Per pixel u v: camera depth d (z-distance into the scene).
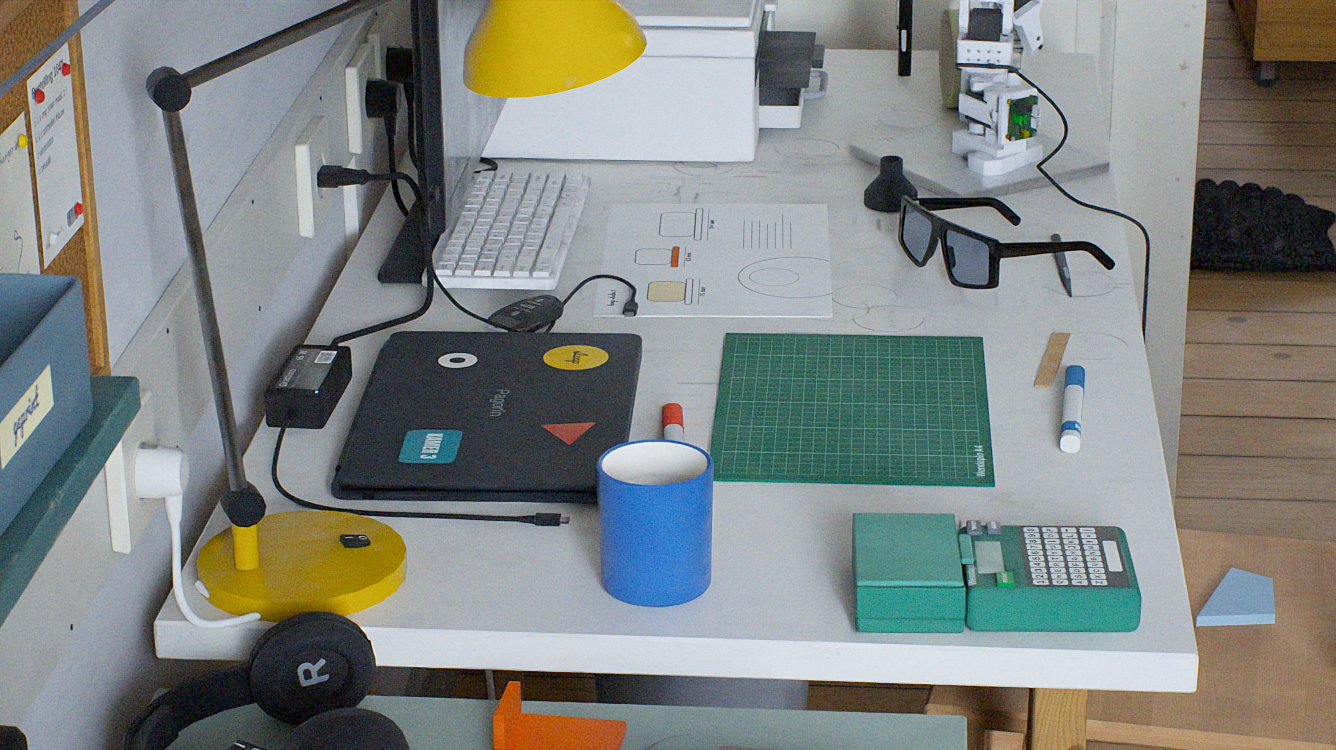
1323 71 5.755
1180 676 1.972
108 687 2.010
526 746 1.925
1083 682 1.981
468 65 2.003
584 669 2.010
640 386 2.407
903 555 2.018
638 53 1.999
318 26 1.944
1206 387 4.285
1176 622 2.010
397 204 2.789
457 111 2.508
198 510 2.254
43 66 1.776
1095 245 2.623
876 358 2.450
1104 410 2.351
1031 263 2.665
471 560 2.110
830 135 3.020
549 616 2.028
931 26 3.590
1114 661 1.972
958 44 2.902
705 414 2.352
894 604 1.989
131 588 2.064
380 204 2.834
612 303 2.580
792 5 3.590
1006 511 2.178
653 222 2.776
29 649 1.773
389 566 2.066
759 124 3.000
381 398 2.345
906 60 3.197
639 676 2.897
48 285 1.354
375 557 2.080
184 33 2.175
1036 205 2.812
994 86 2.881
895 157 2.811
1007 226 2.758
